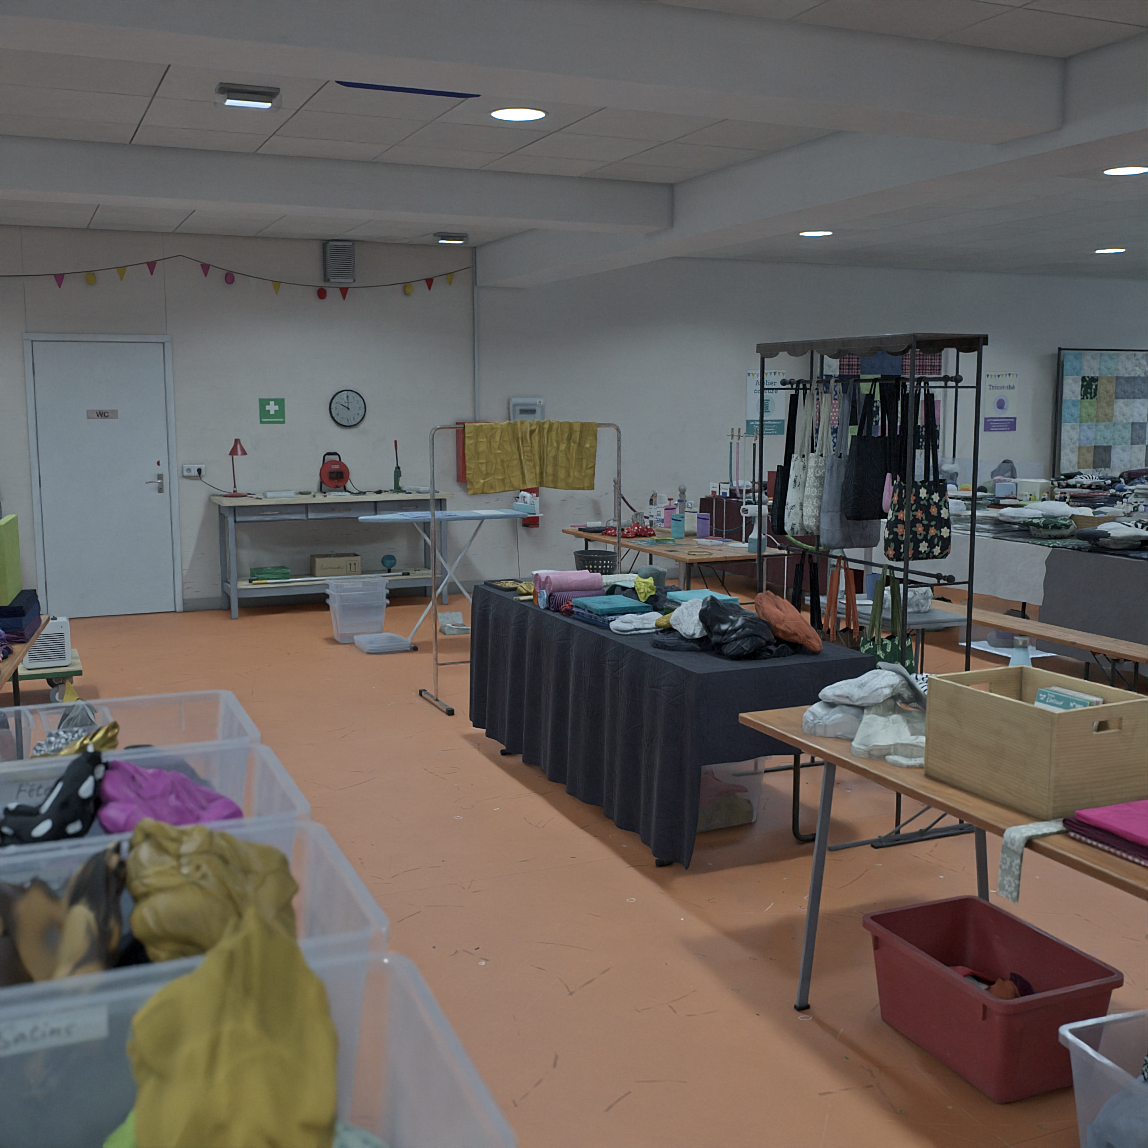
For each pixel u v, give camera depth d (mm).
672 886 4404
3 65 4823
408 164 6889
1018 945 3409
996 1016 2993
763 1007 3531
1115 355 13453
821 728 3432
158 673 7819
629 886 4405
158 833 1417
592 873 4525
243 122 5831
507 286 10749
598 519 11449
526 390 11022
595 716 4919
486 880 4462
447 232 9744
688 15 4120
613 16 4017
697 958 3839
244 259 9949
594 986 3658
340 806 5272
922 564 8712
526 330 10956
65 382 9541
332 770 5780
